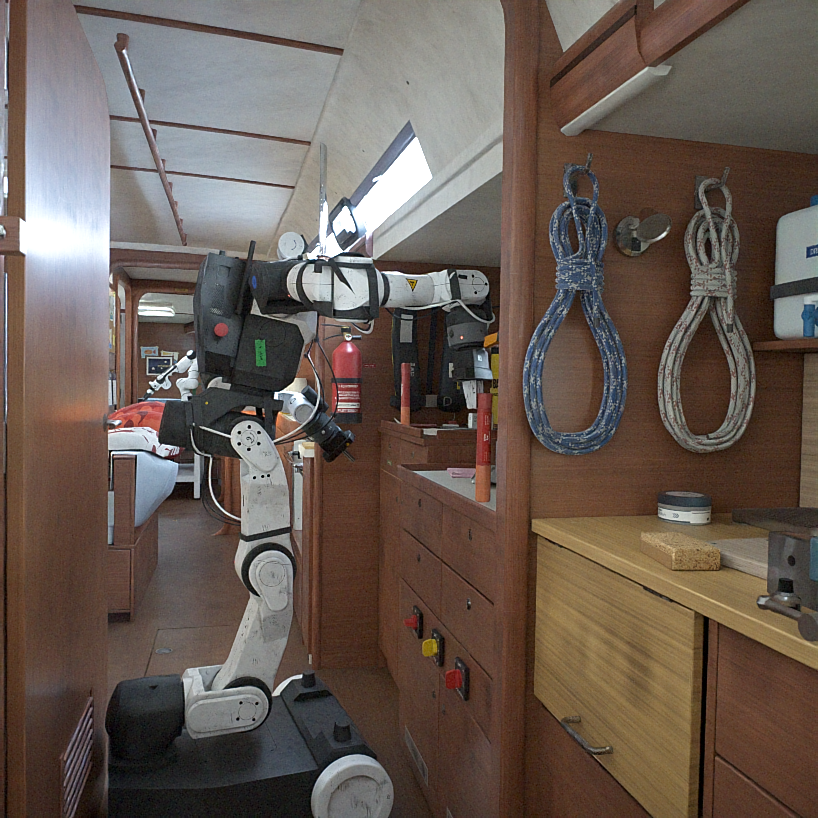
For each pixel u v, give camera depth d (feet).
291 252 6.192
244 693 6.049
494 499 5.301
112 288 17.775
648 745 3.010
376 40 6.227
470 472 6.694
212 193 12.392
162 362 31.850
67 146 4.695
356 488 9.348
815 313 3.910
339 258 4.810
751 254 4.481
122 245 16.648
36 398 4.015
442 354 9.408
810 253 4.105
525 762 4.228
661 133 4.250
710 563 3.014
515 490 4.121
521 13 4.047
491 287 9.692
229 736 6.347
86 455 5.433
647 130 4.204
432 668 5.925
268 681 6.247
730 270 4.168
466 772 5.056
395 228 8.210
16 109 3.742
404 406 8.600
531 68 4.070
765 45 3.104
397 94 6.634
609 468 4.298
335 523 9.298
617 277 4.273
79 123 5.052
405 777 6.764
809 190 4.566
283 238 6.177
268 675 6.245
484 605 4.735
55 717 4.512
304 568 9.859
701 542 3.134
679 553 3.004
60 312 4.559
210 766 5.842
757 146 4.444
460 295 4.991
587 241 3.988
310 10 6.092
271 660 6.251
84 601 5.401
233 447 6.021
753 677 2.486
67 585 4.827
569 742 3.824
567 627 3.745
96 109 5.671
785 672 2.343
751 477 4.527
